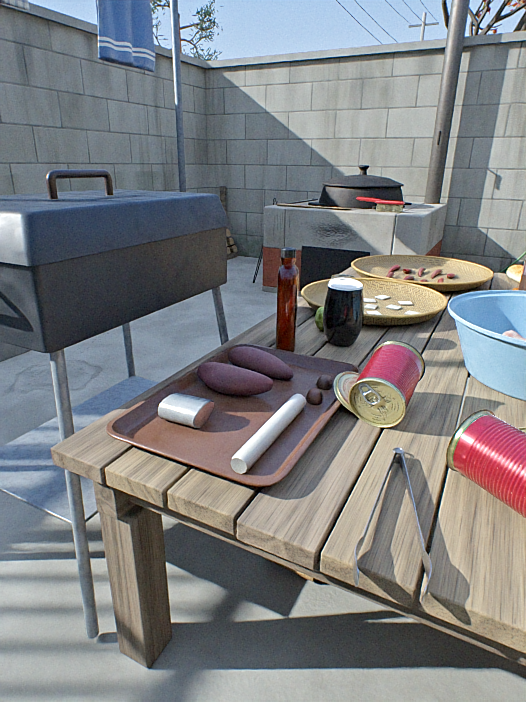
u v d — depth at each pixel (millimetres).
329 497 557
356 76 3420
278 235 2994
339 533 503
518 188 3187
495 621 412
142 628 769
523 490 493
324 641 859
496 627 414
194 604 928
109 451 639
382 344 766
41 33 2597
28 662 817
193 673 803
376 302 1328
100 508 690
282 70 3645
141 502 677
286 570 1008
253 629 880
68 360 2047
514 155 3136
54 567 1008
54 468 962
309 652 840
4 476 936
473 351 828
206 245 1007
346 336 989
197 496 556
